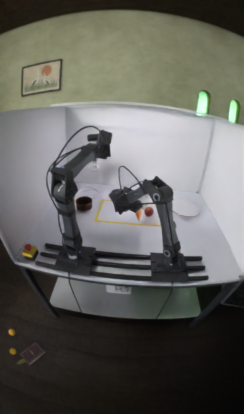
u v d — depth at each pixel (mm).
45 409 474
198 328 1208
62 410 505
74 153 1478
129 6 1142
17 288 1392
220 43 1404
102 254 876
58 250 882
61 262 783
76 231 723
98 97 1978
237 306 1320
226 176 1100
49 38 1418
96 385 747
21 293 1356
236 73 1626
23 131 758
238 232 902
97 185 1607
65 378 754
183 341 1108
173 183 1596
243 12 742
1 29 1072
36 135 903
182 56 1608
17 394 505
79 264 782
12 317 1101
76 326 1191
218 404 532
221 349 982
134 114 1282
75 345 1031
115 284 788
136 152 1458
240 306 1308
